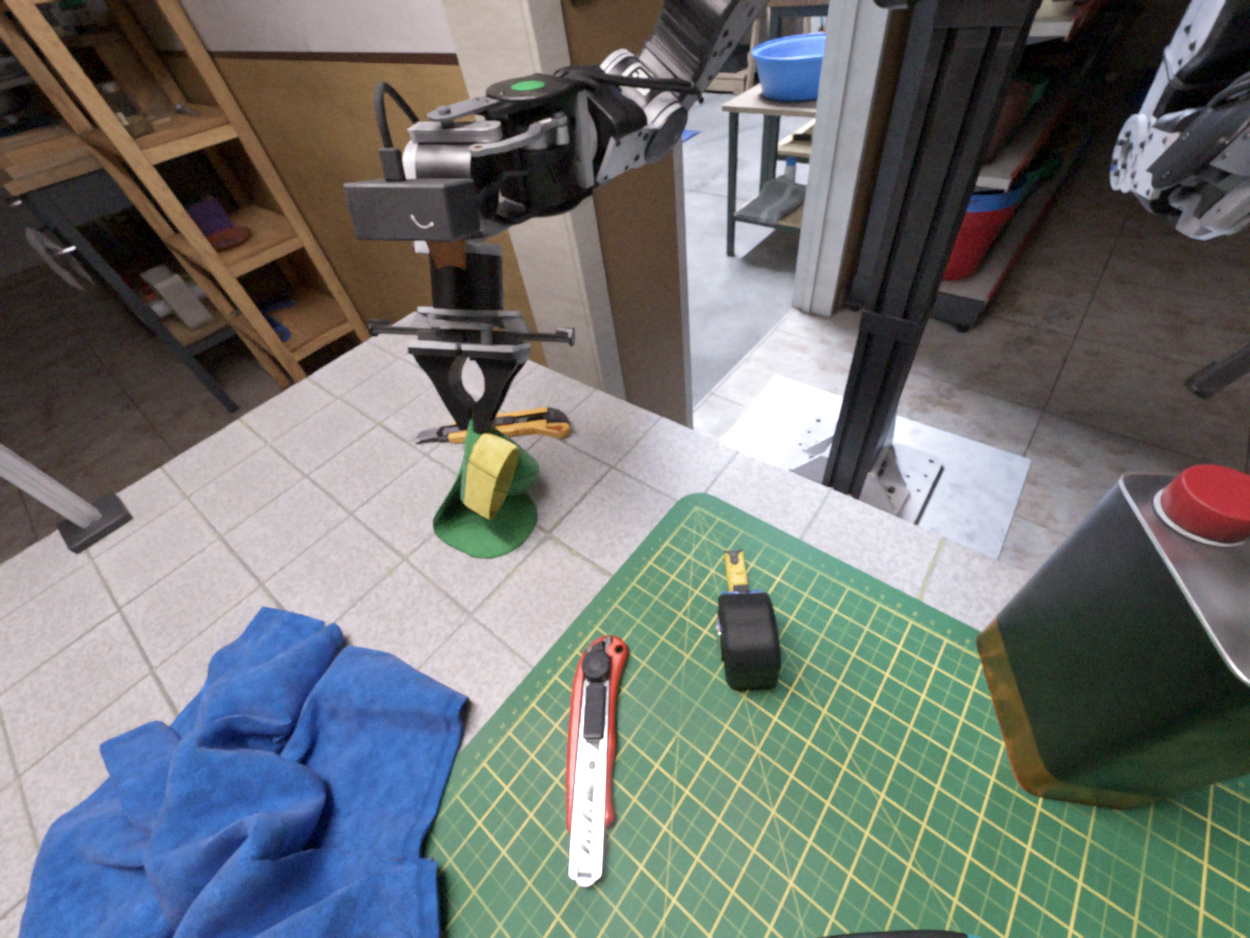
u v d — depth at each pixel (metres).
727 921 0.301
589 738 0.363
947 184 0.472
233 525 0.572
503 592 0.472
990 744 0.344
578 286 0.839
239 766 0.337
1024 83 1.449
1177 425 1.405
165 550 0.560
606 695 0.384
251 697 0.379
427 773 0.372
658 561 0.470
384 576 0.501
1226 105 0.331
